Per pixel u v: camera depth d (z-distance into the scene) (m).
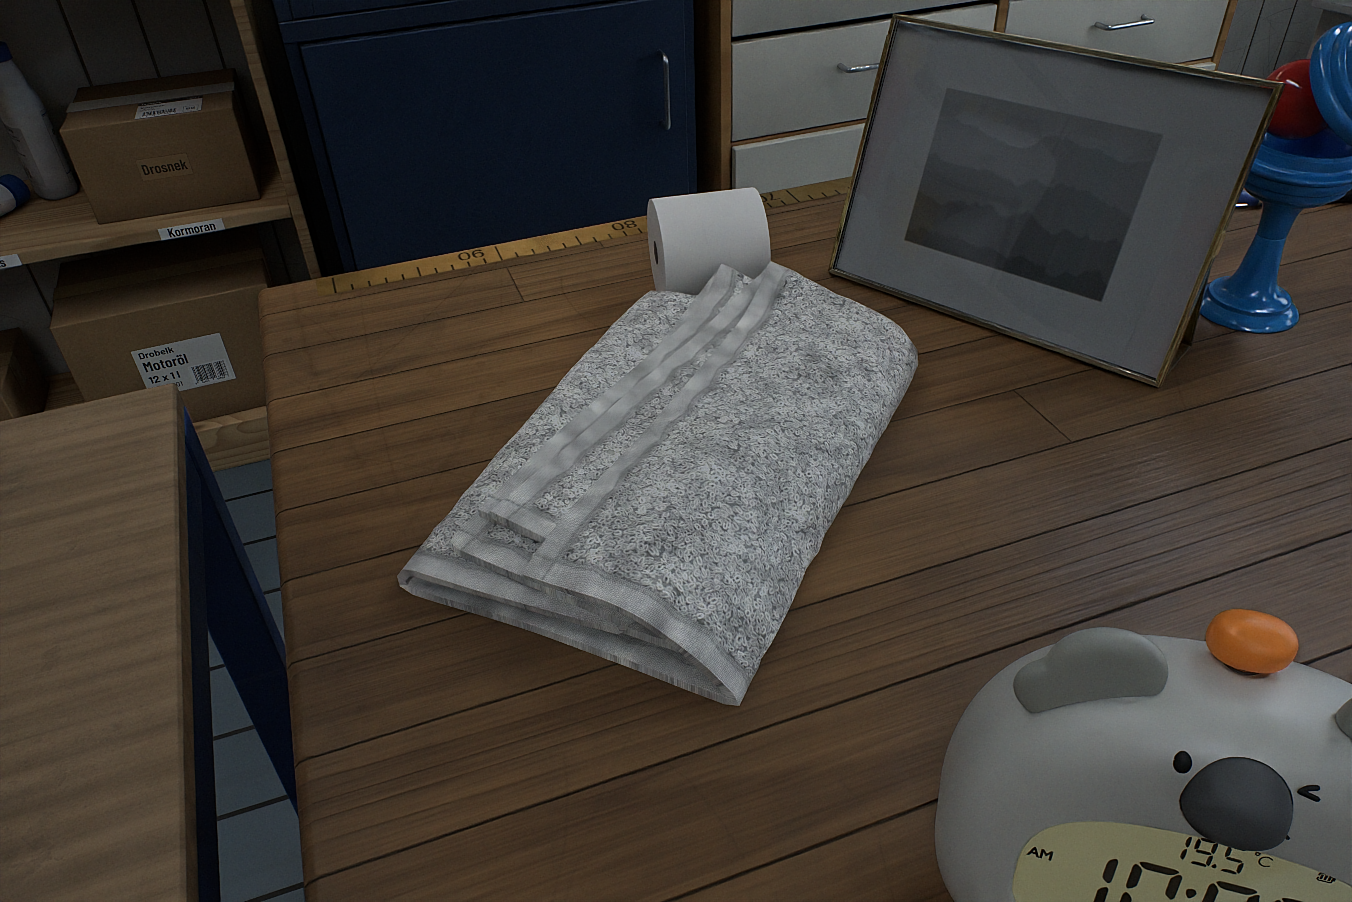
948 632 0.370
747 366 0.455
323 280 0.600
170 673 0.413
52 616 0.441
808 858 0.303
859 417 0.437
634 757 0.333
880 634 0.370
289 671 0.369
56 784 0.373
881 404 0.450
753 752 0.333
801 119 1.858
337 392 0.507
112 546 0.475
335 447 0.471
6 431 0.551
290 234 2.056
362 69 1.551
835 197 0.666
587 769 0.330
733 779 0.325
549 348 0.532
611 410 0.437
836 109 1.871
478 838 0.312
